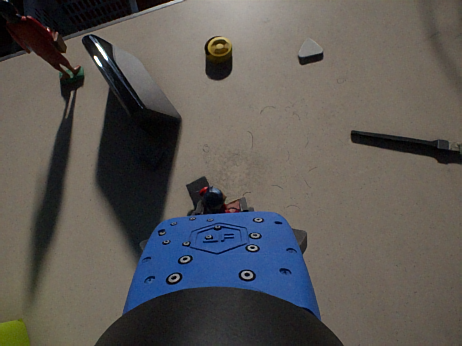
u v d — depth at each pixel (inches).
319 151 14.85
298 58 16.90
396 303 12.19
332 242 13.31
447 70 15.50
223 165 15.23
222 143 15.67
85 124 17.15
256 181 14.72
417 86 15.40
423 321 11.87
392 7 17.30
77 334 13.31
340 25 17.32
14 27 13.87
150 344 2.42
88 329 13.33
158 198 15.05
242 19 18.39
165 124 16.49
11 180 16.48
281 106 15.98
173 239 6.30
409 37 16.46
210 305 2.77
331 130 15.16
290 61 16.90
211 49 17.20
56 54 16.11
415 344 11.64
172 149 15.91
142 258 5.72
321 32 17.32
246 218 7.13
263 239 5.90
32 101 18.21
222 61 17.33
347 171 14.33
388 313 12.11
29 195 16.02
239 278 4.57
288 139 15.28
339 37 17.04
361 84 15.84
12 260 14.88
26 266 14.68
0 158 17.07
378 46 16.51
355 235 13.29
